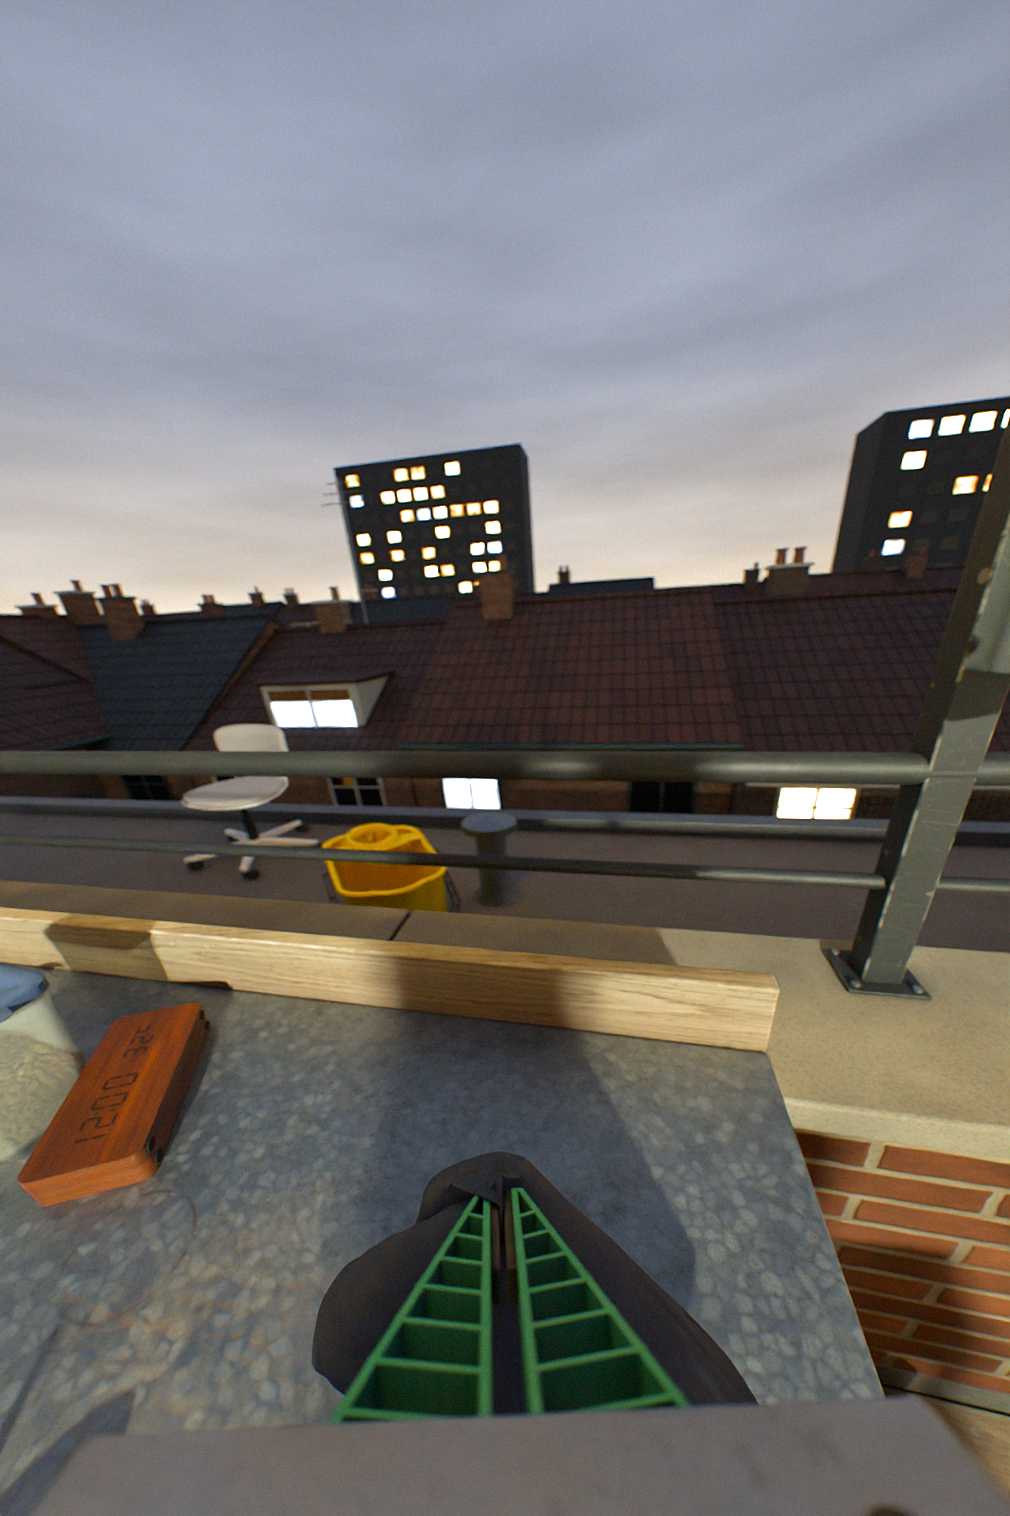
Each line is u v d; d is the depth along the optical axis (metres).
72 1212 0.322
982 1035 0.510
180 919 0.802
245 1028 0.465
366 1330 0.169
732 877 0.570
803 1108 0.453
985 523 0.400
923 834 0.496
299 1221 0.310
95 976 0.550
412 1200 0.318
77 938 0.530
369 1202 0.319
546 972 0.418
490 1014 0.456
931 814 0.485
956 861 2.084
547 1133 0.355
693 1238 0.291
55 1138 0.342
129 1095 0.372
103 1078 0.387
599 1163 0.334
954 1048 0.497
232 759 0.627
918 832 0.496
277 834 2.587
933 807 0.482
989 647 0.415
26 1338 0.264
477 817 1.845
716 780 0.517
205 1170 0.343
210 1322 0.267
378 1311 0.165
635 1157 0.336
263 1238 0.303
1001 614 0.403
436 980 0.450
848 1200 0.537
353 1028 0.458
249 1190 0.329
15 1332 0.267
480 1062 0.416
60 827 3.041
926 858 0.506
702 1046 0.419
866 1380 0.235
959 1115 0.433
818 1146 0.508
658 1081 0.390
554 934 0.712
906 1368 0.674
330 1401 0.237
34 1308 0.276
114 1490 0.050
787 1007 0.559
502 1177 0.134
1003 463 0.382
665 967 0.409
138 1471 0.052
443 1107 0.379
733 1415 0.056
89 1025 0.480
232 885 2.216
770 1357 0.243
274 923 0.777
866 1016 0.541
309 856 0.683
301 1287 0.279
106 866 2.474
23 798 3.414
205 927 0.502
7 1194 0.335
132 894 0.890
